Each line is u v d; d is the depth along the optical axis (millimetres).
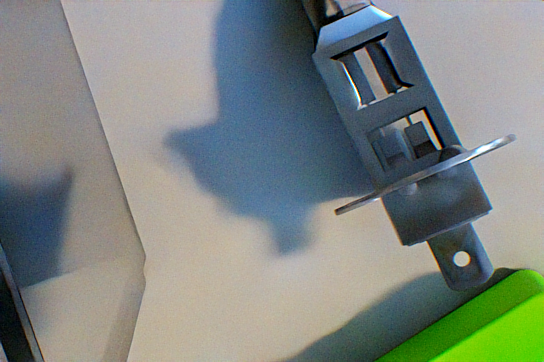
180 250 156
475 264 137
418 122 138
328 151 151
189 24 148
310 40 148
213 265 156
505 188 150
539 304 143
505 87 147
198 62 150
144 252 156
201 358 159
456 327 149
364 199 136
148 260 157
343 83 138
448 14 145
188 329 158
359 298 155
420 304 155
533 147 148
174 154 153
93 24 150
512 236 151
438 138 140
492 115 148
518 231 151
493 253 152
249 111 150
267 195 153
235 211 154
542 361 144
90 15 149
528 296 143
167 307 158
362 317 156
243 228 154
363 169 151
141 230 156
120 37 150
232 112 151
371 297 155
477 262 137
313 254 154
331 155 151
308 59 148
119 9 149
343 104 138
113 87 151
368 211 152
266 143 151
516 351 144
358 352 157
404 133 149
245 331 158
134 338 159
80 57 151
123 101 152
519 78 146
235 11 148
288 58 148
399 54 137
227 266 156
